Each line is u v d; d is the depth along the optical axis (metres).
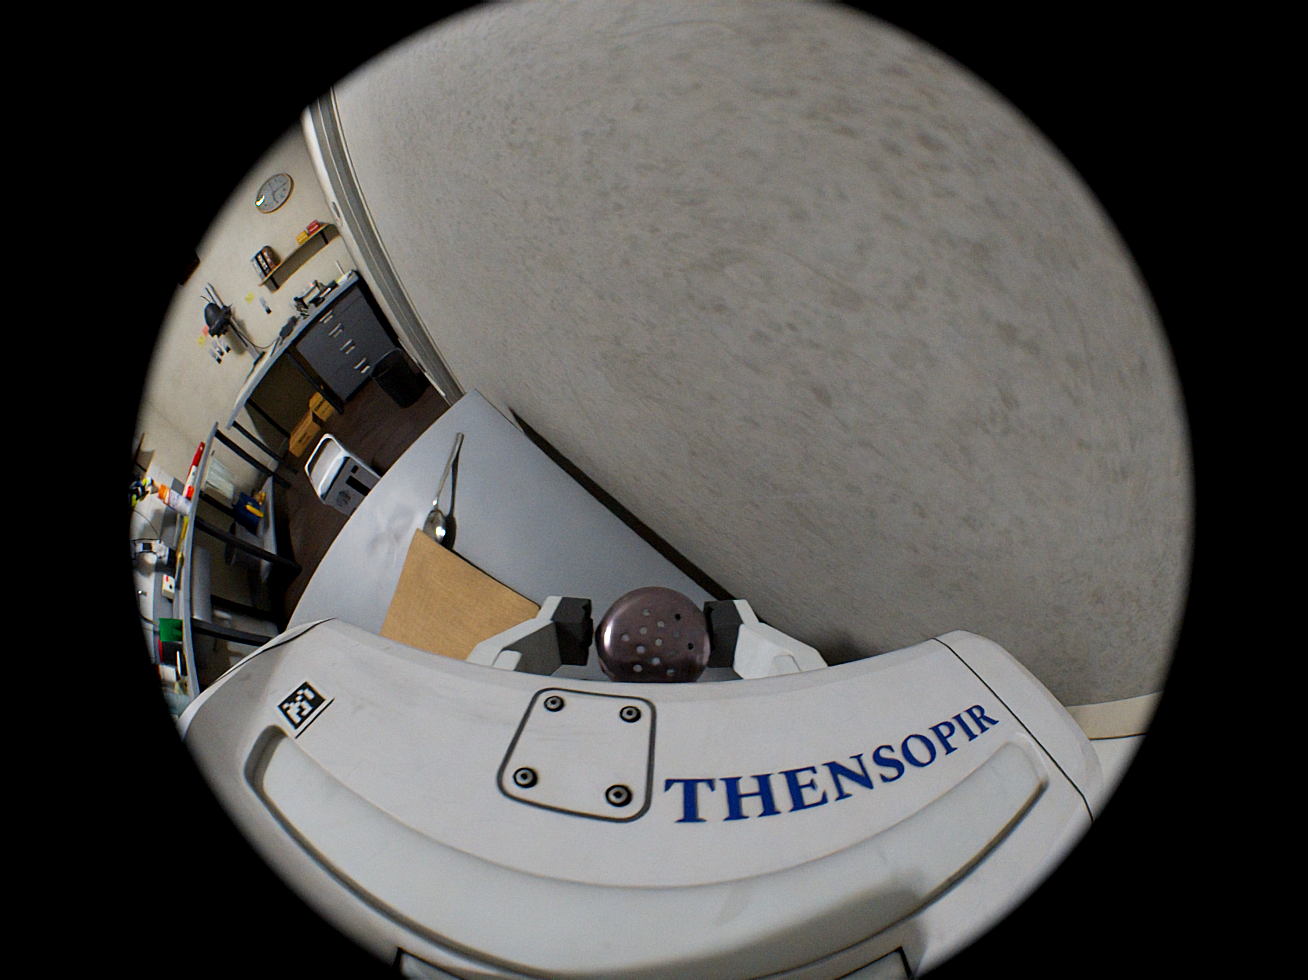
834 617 0.158
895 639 0.124
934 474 0.059
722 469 0.133
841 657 0.197
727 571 0.232
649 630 0.078
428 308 0.283
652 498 0.226
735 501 0.146
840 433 0.075
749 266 0.056
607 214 0.063
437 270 0.168
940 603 0.083
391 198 0.101
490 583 0.222
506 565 0.234
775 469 0.108
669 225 0.057
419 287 0.242
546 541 0.244
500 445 0.278
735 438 0.111
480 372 0.323
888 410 0.059
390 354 1.163
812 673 0.052
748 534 0.161
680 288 0.073
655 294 0.081
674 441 0.143
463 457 0.272
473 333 0.228
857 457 0.076
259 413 0.795
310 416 1.223
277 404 0.969
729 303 0.068
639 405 0.140
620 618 0.080
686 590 0.235
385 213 0.130
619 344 0.113
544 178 0.057
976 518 0.054
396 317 0.757
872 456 0.072
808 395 0.074
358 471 0.908
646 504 0.246
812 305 0.054
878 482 0.076
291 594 0.850
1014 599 0.051
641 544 0.247
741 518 0.154
